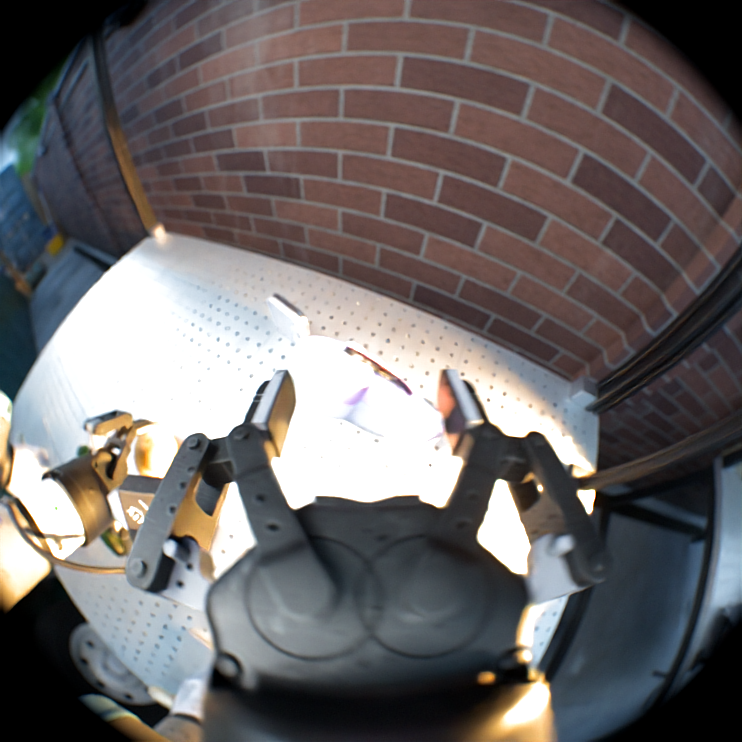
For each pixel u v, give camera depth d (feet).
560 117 0.677
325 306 1.407
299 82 0.969
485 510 0.182
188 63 0.729
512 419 1.149
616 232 0.984
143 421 0.736
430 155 1.221
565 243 1.255
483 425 0.286
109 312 1.301
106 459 0.500
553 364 2.092
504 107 0.788
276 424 0.317
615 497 2.246
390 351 1.288
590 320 1.554
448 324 1.413
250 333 1.281
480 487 0.201
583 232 1.127
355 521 0.196
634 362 0.879
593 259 1.213
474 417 0.301
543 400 1.215
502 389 1.229
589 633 1.725
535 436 0.261
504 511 0.926
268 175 1.728
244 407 1.077
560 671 1.415
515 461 0.262
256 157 1.591
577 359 1.895
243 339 1.258
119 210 2.949
